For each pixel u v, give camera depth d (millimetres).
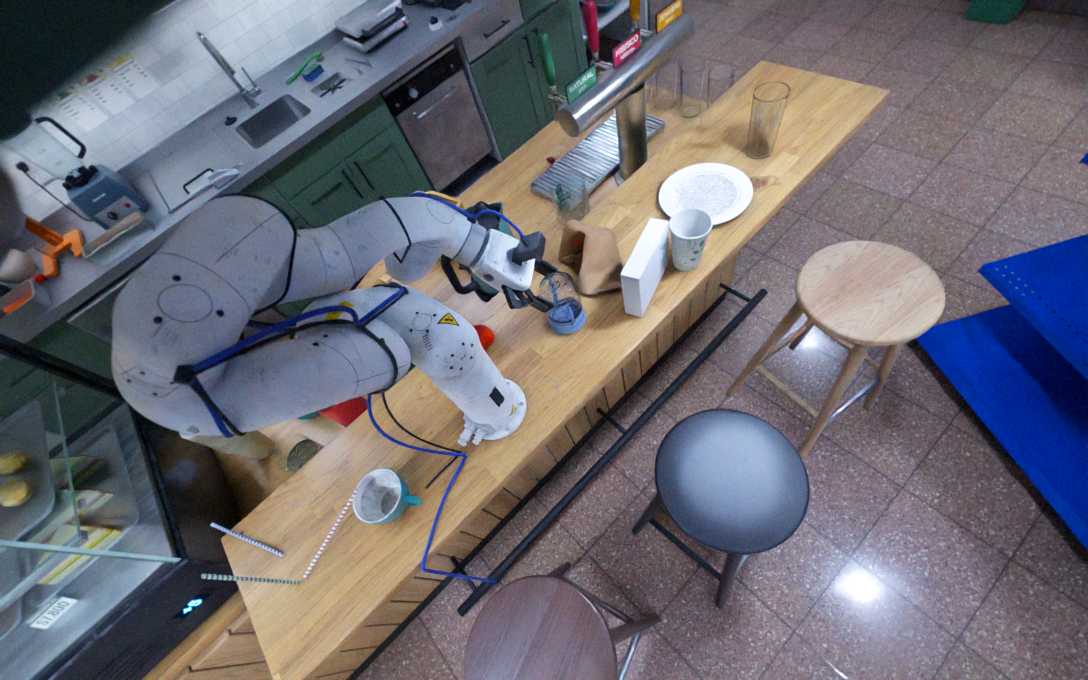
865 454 1606
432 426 878
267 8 2105
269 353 457
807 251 2083
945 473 1520
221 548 898
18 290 1734
